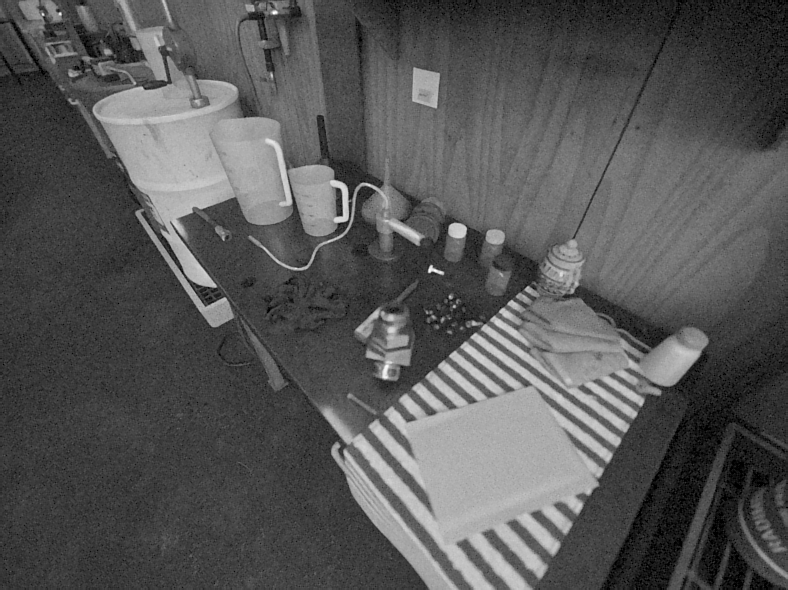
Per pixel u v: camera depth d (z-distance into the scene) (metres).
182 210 1.498
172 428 1.429
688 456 0.623
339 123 1.178
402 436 0.525
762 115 0.468
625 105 0.582
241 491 1.259
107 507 1.217
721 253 0.580
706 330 0.655
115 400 1.520
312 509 1.218
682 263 0.632
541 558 0.416
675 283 0.657
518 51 0.668
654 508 0.573
